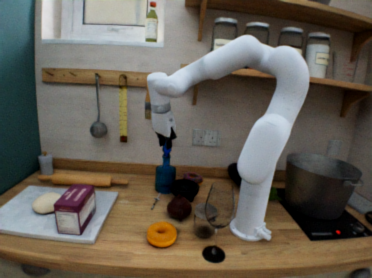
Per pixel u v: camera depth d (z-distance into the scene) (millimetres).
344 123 1120
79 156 1102
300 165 1024
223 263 584
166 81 705
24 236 590
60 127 1057
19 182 911
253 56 593
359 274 648
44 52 957
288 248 653
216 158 1139
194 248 635
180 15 948
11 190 832
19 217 650
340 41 1003
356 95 986
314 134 1128
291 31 903
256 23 837
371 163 998
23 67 885
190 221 765
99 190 923
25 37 867
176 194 860
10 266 597
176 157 1127
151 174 1125
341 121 1116
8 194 800
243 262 590
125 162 1108
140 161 1124
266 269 570
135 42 974
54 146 1081
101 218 708
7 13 722
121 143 1093
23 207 706
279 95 576
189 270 557
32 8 876
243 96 1058
